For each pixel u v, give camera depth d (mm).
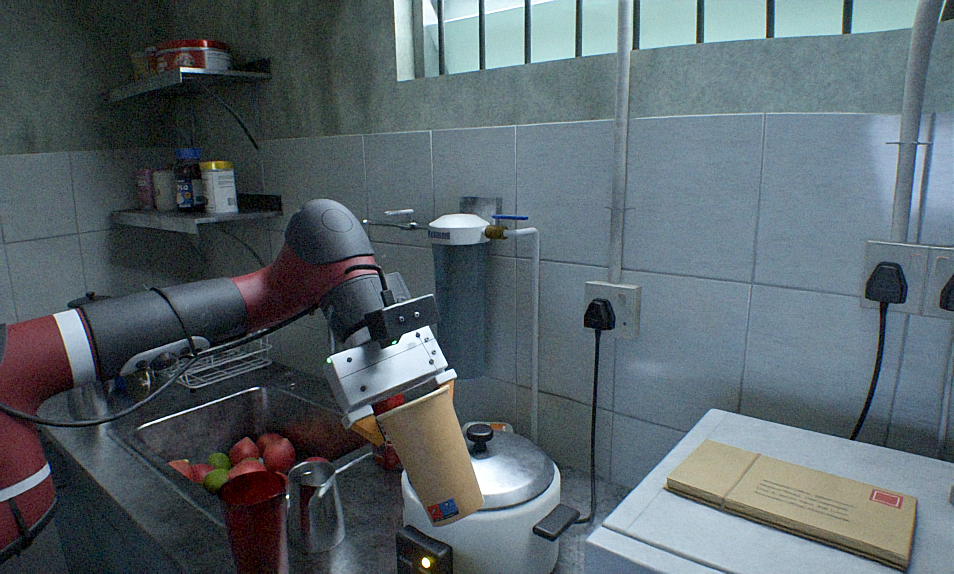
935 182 657
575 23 944
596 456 1049
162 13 1720
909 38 650
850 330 753
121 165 1699
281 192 1511
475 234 1015
